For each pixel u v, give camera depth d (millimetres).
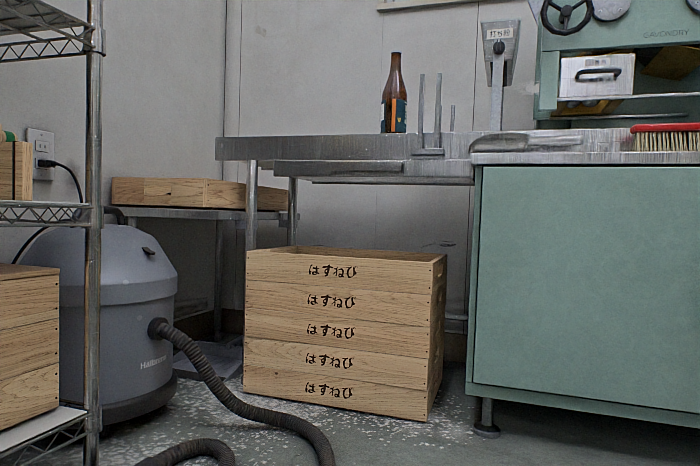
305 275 1218
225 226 1920
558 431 1126
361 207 1738
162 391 1072
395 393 1155
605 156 954
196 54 1721
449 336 1650
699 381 917
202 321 1826
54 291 800
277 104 1830
